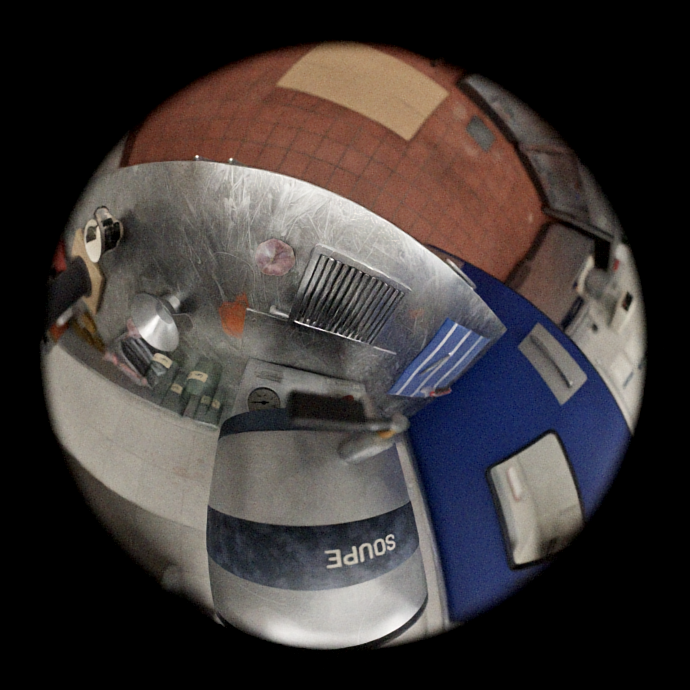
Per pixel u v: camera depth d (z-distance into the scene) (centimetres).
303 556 7.5
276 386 33.6
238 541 7.6
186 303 25.1
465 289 30.7
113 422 19.5
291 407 8.6
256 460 14.4
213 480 14.1
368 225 22.1
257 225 19.8
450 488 46.8
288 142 51.2
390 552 9.0
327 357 38.5
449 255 80.2
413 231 95.6
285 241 22.3
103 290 14.8
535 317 36.4
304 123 43.5
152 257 17.2
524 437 31.1
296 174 66.3
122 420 22.5
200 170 11.4
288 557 7.2
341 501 12.4
